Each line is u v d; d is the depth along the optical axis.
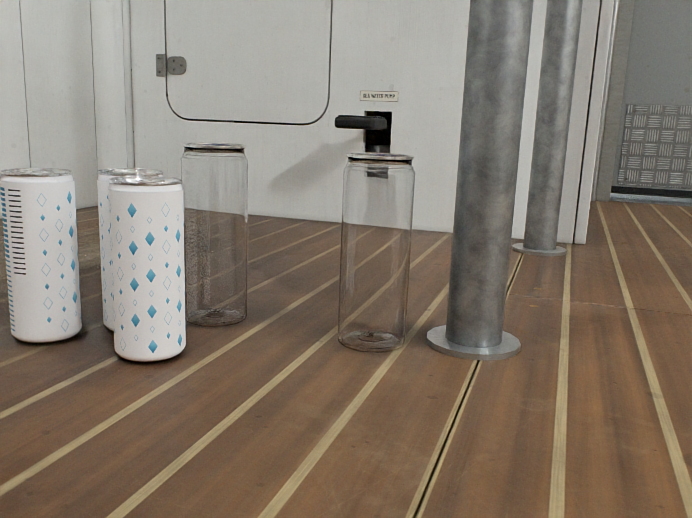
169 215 0.475
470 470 0.360
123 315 0.484
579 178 1.053
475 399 0.453
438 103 1.101
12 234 0.503
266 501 0.324
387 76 1.120
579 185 1.131
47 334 0.520
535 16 1.028
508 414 0.432
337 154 1.175
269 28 1.171
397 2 1.091
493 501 0.331
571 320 0.647
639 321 0.653
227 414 0.416
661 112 1.723
